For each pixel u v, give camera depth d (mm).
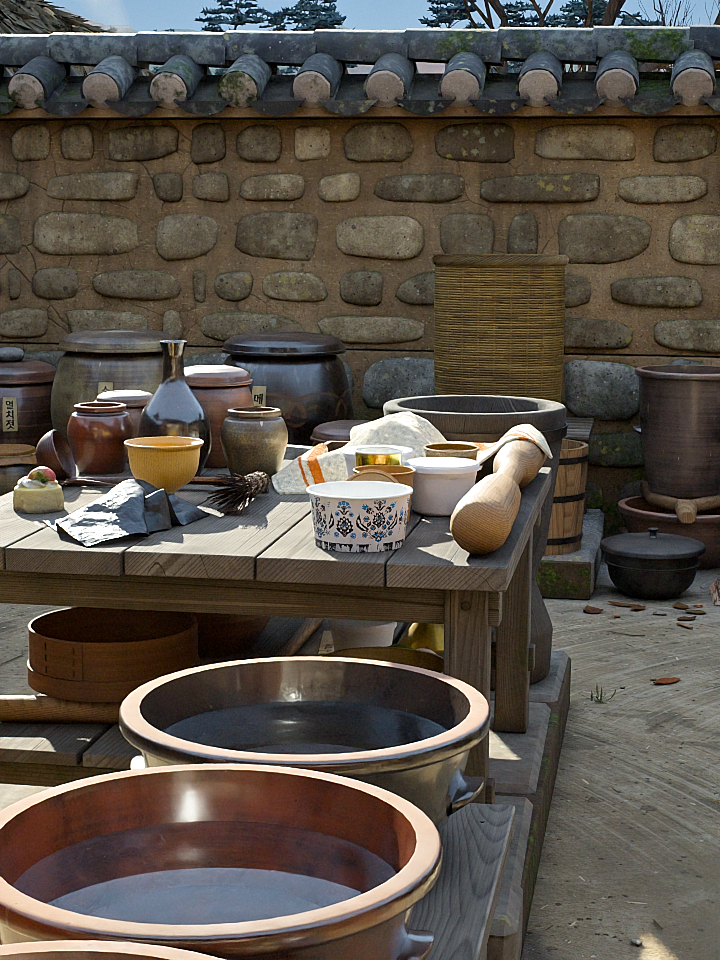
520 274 5017
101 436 2968
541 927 2538
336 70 5527
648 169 5404
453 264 5065
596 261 5467
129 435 3003
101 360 5153
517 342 5048
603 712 3649
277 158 5593
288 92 5590
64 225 5743
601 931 2525
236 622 2893
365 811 1610
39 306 5820
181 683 2015
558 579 4726
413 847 1500
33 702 2523
